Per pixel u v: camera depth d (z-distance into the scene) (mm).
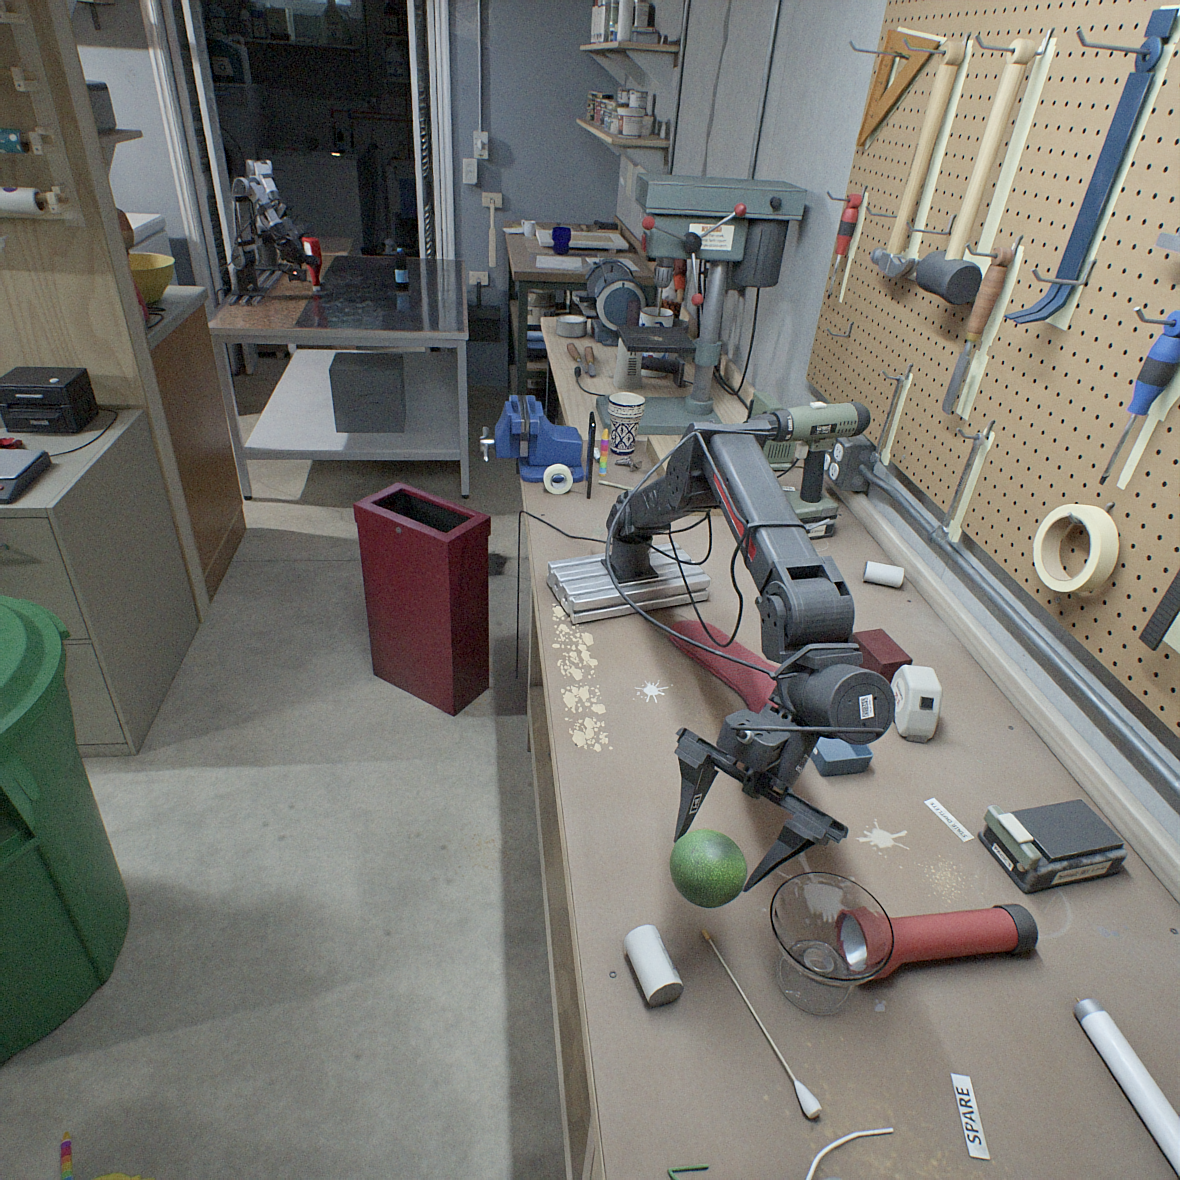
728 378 2339
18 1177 1328
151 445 2238
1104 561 900
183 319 2478
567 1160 1239
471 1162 1386
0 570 1781
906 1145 634
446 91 3862
